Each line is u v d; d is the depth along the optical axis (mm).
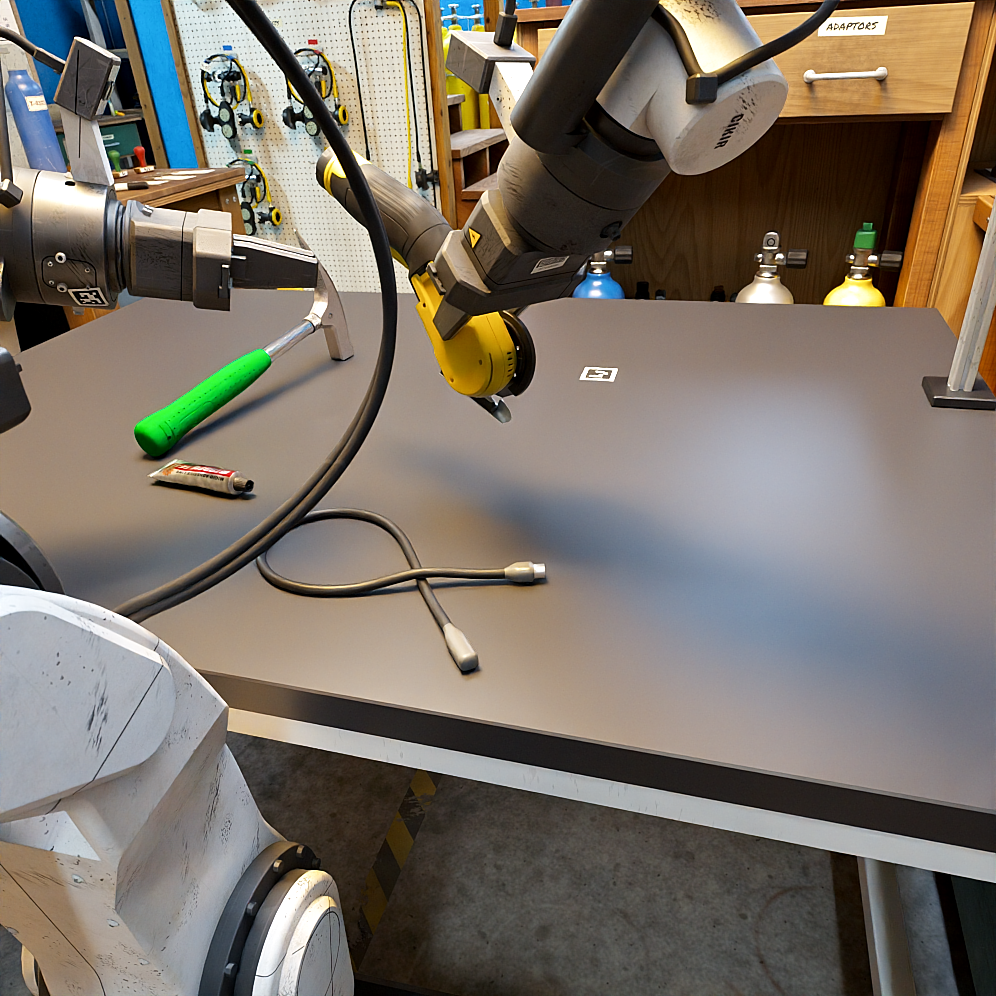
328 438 817
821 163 1625
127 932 402
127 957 427
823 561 584
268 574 594
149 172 2282
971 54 1161
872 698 463
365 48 3304
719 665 494
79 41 467
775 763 425
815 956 1103
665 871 1228
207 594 588
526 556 610
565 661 504
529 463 745
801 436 764
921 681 472
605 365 958
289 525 364
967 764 418
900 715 450
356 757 1460
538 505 676
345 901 1212
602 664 500
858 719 449
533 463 744
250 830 513
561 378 928
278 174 3701
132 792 354
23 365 1075
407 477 733
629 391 883
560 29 370
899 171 1519
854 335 1004
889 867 982
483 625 540
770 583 564
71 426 881
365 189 317
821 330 1027
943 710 452
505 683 490
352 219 3710
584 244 475
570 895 1202
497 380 590
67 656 297
